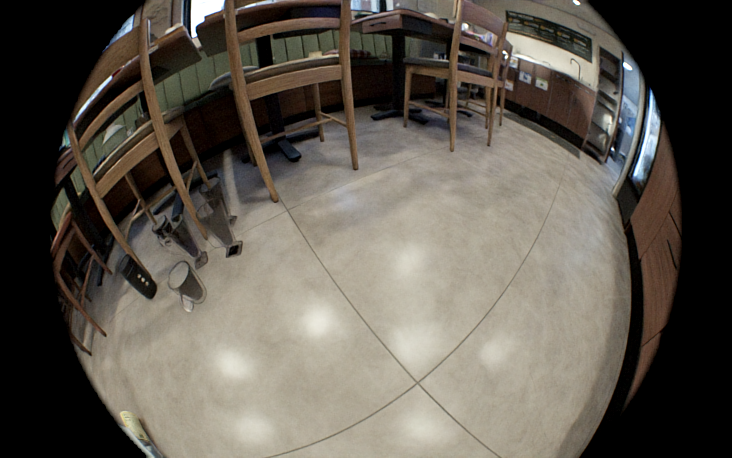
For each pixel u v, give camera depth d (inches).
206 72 34.00
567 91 45.01
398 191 27.38
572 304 13.29
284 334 14.66
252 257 20.35
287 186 29.56
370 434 8.97
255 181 31.58
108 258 18.67
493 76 29.28
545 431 5.08
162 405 6.19
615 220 21.53
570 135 57.57
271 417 9.39
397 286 17.74
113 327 9.37
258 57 25.34
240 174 34.17
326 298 17.12
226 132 42.10
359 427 9.41
